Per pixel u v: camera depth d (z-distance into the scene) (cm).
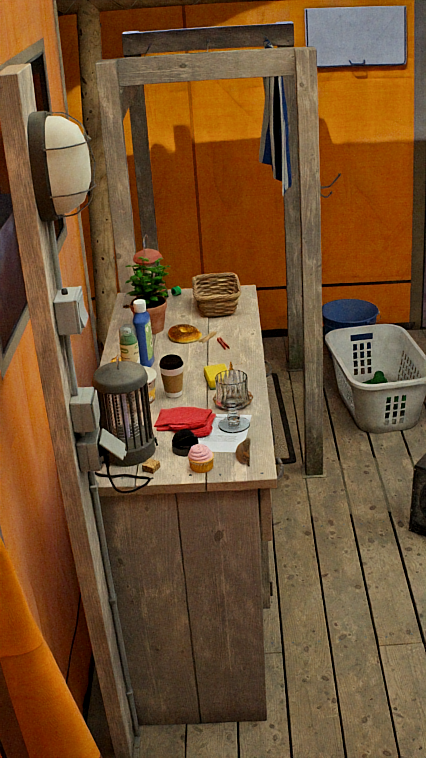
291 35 360.3
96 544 206.3
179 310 293.2
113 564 219.2
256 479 205.2
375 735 239.5
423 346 452.6
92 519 203.3
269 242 448.1
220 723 247.8
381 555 310.2
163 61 286.8
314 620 283.7
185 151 426.1
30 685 158.4
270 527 216.2
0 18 197.1
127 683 233.0
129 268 315.4
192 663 235.8
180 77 289.4
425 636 272.7
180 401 239.5
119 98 288.2
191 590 223.2
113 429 219.7
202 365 257.2
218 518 212.3
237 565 219.2
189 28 360.5
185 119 418.5
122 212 305.6
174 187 434.9
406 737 237.7
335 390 418.0
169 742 242.5
